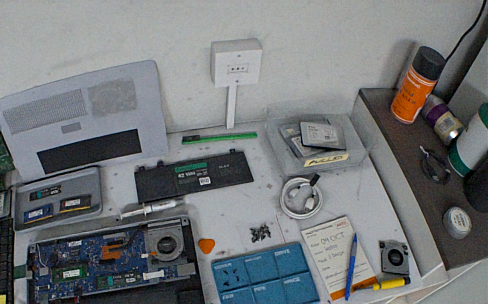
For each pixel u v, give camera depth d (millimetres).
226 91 711
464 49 644
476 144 583
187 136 768
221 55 575
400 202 718
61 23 467
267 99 755
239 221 708
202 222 705
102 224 699
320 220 714
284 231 702
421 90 619
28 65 520
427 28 589
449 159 678
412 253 708
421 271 685
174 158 764
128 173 747
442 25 578
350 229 705
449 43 628
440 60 554
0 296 626
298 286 657
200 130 797
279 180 748
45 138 659
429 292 955
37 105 599
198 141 777
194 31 555
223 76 623
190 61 618
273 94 743
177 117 752
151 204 719
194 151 772
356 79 730
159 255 660
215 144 781
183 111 739
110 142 710
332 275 668
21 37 462
